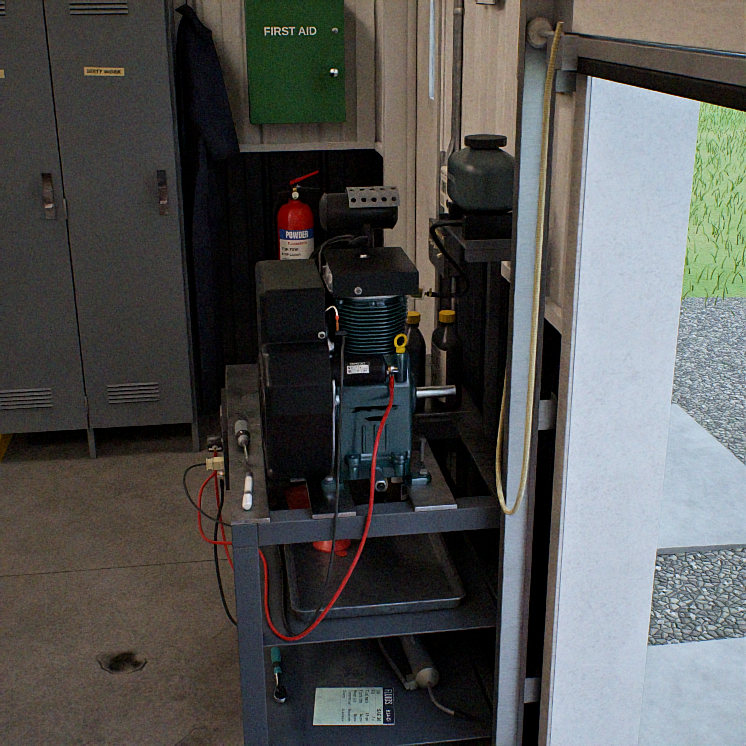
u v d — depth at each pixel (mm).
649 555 2025
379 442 2147
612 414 1910
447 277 2755
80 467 3932
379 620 2206
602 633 2072
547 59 1670
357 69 4066
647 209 1785
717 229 7771
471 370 2763
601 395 1893
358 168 4196
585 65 1574
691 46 1220
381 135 4108
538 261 1702
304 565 2413
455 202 2038
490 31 2326
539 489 2200
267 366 1996
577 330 1843
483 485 2701
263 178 4166
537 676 2213
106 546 3372
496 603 2290
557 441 1961
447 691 2428
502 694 2179
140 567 3248
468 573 2381
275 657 2518
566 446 1920
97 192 3646
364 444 2139
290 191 4088
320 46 3874
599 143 1734
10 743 2492
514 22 2184
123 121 3578
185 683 2704
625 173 1758
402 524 2069
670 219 1797
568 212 1849
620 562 2021
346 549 2481
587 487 1954
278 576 2374
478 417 2490
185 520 3534
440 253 2768
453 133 2762
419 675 2414
